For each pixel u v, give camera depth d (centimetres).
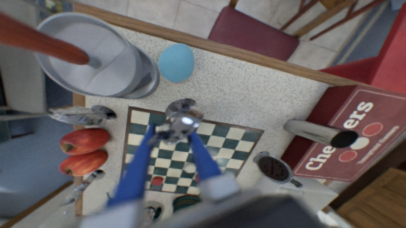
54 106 91.4
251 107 20.3
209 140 21.9
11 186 121.0
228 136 21.7
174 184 26.0
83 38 11.1
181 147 22.3
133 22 15.3
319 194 25.6
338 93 17.6
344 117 17.6
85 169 17.7
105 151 22.3
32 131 98.8
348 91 16.5
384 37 80.7
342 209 133.0
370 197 119.1
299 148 21.2
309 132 16.9
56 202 60.7
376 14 75.6
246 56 17.3
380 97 16.6
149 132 8.1
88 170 18.1
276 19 75.0
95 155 19.6
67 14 9.6
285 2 71.9
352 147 19.8
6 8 55.3
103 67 12.1
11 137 86.0
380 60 23.5
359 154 20.4
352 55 84.3
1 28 5.5
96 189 26.5
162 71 13.4
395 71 24.0
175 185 26.1
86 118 14.4
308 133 17.1
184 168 24.3
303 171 21.5
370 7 52.3
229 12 35.9
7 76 66.1
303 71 18.3
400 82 24.9
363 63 31.4
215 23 37.6
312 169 21.4
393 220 103.7
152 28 15.6
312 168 21.3
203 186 5.6
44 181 119.9
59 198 62.9
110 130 21.1
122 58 11.8
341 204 136.7
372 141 19.5
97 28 10.9
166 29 15.7
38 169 113.9
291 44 39.6
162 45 16.5
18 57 62.9
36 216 53.3
